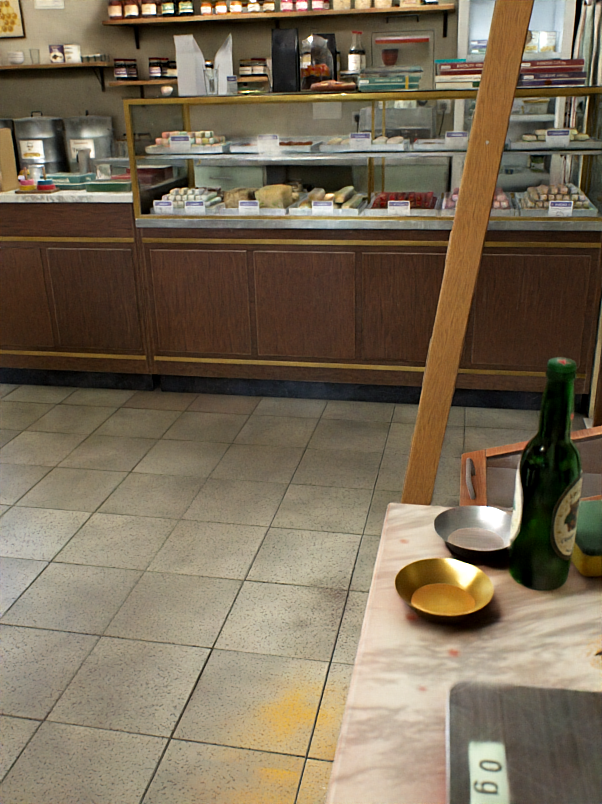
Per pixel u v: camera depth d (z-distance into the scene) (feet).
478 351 10.738
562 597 2.436
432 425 5.191
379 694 2.068
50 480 9.443
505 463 4.963
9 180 11.648
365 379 11.239
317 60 11.161
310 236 10.636
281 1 15.849
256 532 8.214
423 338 10.824
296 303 11.000
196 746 5.560
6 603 7.178
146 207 11.378
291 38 9.996
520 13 4.219
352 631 6.684
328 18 16.433
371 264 10.589
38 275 11.631
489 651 2.213
